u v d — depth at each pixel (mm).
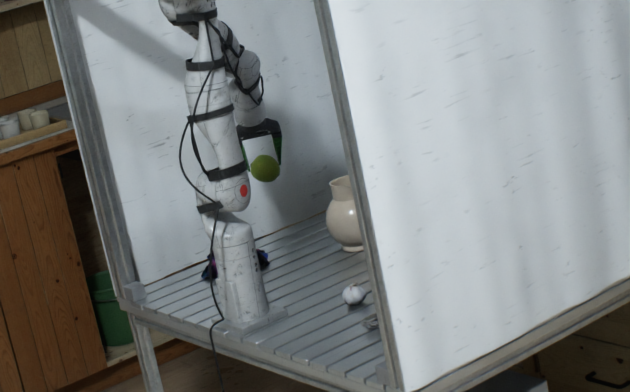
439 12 2654
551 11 2809
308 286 3363
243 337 3144
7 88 5220
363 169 2592
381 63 2593
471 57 2702
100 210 3532
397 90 2619
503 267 2778
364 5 2565
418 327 2674
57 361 4757
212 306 3384
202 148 3694
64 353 4768
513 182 2783
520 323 2813
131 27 3576
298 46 3837
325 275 3410
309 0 3844
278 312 3194
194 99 3093
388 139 2610
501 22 2743
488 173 2742
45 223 4704
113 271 3562
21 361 4689
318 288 3335
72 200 5388
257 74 3355
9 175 4627
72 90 3457
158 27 3611
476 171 2724
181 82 3653
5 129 4693
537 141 2815
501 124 2756
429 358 2694
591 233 2909
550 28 2810
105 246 3558
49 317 4732
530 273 2825
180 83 3652
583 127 2881
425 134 2659
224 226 3165
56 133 4713
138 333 3577
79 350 4797
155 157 3636
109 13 3542
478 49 2711
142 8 3586
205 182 3143
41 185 4688
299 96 3851
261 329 3168
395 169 2623
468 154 2711
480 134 2725
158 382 3616
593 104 2895
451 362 2731
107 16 3539
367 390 2784
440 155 2680
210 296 3451
